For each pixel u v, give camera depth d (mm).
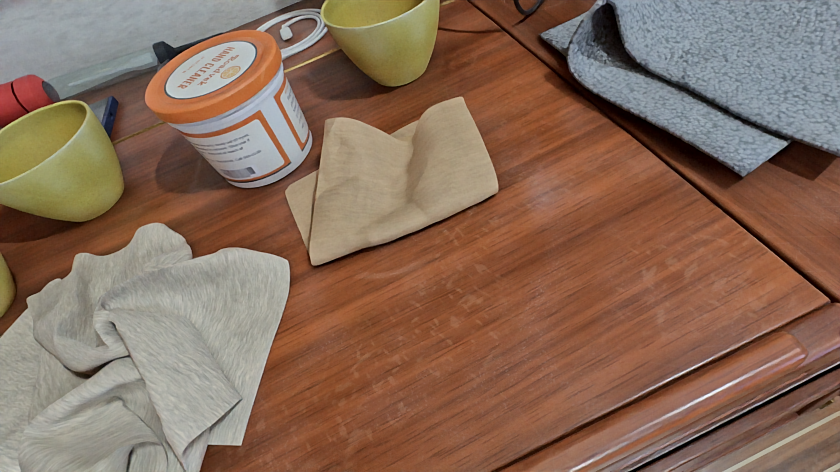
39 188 325
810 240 228
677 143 287
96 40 529
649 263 240
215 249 324
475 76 383
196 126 300
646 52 310
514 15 431
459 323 244
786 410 555
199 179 382
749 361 180
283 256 304
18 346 307
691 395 177
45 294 326
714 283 225
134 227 362
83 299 297
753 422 554
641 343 215
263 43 324
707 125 270
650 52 310
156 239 331
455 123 309
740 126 264
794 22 295
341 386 237
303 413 232
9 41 501
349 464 211
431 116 320
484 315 243
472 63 397
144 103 496
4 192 318
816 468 788
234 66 311
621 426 176
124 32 534
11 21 490
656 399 180
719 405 178
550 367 218
